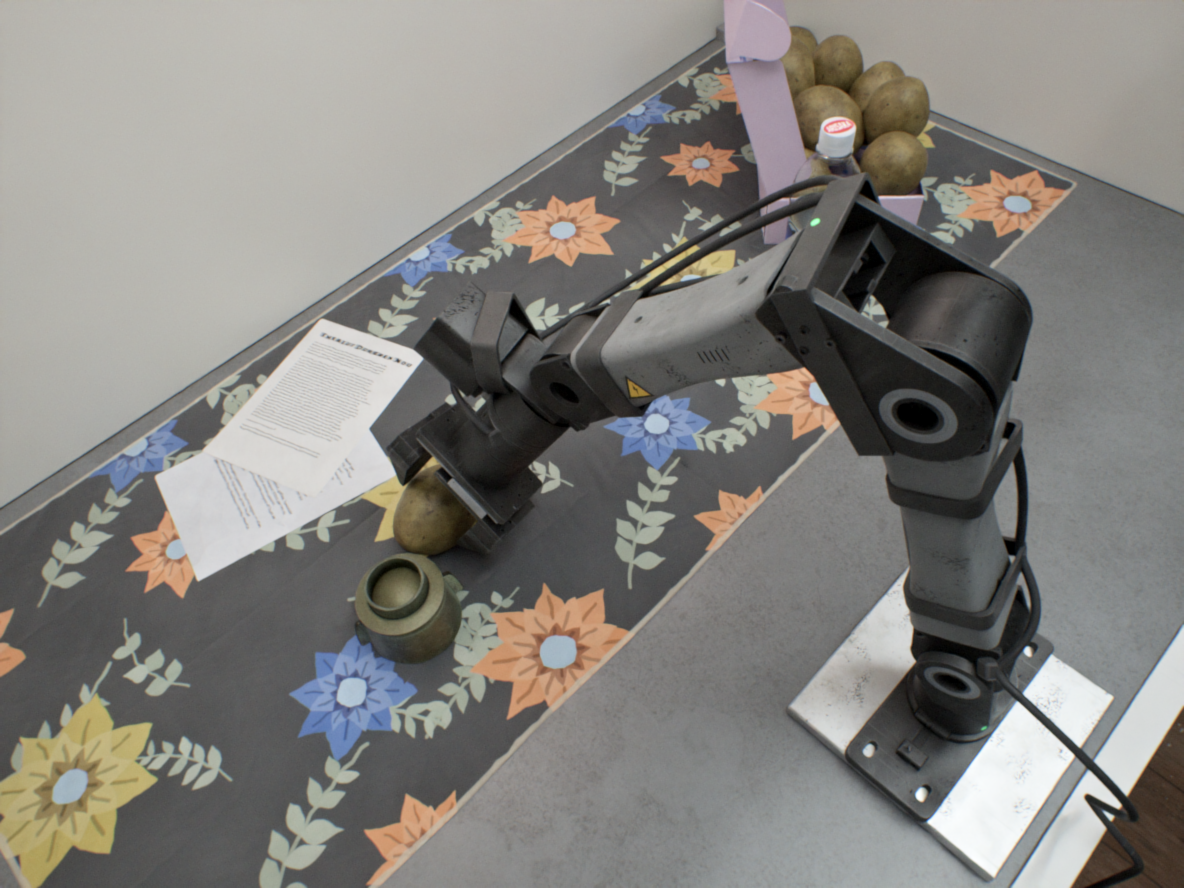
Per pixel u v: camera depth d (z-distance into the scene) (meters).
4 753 0.742
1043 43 1.018
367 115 0.947
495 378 0.626
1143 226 1.020
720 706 0.725
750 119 0.913
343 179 0.970
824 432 0.879
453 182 1.091
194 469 0.903
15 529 0.875
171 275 0.885
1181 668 0.722
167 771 0.723
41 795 0.719
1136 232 1.015
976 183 1.083
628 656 0.755
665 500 0.844
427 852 0.674
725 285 0.480
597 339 0.546
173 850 0.687
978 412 0.393
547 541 0.826
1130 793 1.470
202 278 0.912
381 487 0.875
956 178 1.091
